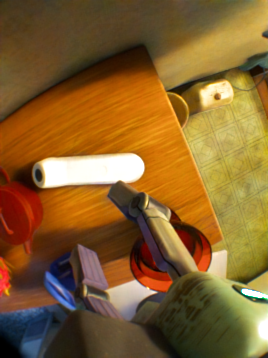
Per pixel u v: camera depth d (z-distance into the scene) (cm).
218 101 89.0
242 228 127.9
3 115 25.7
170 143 31.6
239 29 37.1
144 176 31.6
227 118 116.0
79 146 29.3
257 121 119.5
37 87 24.9
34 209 26.1
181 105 94.6
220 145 117.4
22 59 15.8
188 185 32.9
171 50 38.3
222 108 114.7
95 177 28.4
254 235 130.6
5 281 25.2
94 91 28.6
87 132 29.3
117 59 28.4
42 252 30.3
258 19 32.5
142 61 29.1
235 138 118.4
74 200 30.2
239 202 124.6
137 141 30.7
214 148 117.0
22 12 9.6
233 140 118.4
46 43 16.0
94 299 8.2
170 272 6.4
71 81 27.7
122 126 30.0
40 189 29.0
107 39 22.4
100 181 28.6
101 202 31.0
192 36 33.8
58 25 14.2
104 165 28.4
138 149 30.9
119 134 30.1
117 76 28.8
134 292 47.1
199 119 113.4
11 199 23.2
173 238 7.5
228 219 125.0
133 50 28.6
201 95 87.1
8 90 19.8
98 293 9.1
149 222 8.1
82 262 10.6
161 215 9.1
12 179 27.9
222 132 116.6
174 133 31.5
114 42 24.3
